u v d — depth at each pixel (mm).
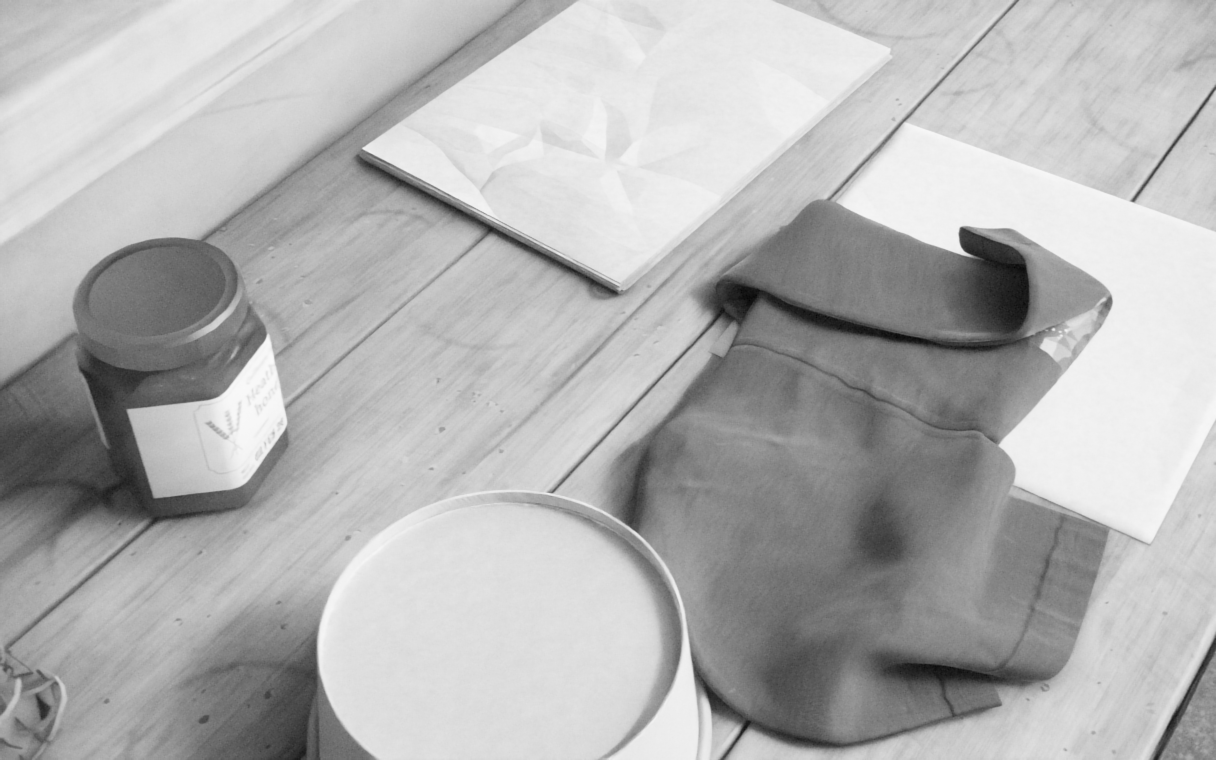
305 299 765
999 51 912
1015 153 844
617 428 705
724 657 610
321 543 659
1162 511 669
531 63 891
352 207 814
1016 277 742
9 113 297
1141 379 724
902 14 938
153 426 626
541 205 803
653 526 637
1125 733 594
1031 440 697
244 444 650
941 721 598
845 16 937
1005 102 876
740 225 802
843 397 701
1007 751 588
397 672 551
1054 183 825
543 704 542
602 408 713
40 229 710
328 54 827
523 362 734
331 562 652
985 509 647
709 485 655
